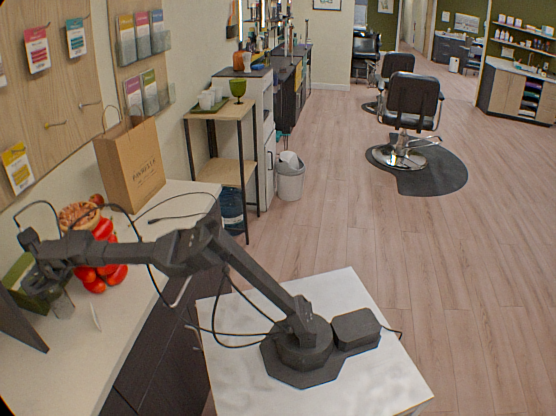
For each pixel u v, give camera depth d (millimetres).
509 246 2244
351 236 2361
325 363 739
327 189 2884
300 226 2450
